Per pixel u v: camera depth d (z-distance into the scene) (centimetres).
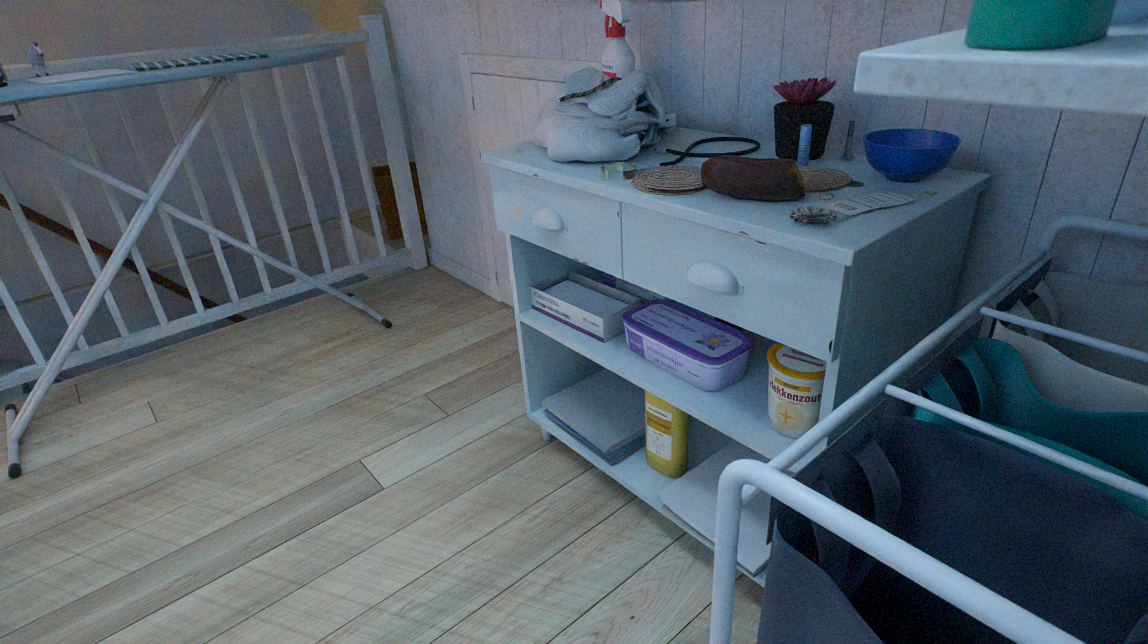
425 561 130.8
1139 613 52.8
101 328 281.4
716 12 126.0
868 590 74.6
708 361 109.4
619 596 120.4
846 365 85.4
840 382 85.9
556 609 118.8
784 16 115.7
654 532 133.7
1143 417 63.9
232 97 291.4
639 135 120.8
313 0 272.1
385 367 199.5
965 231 98.8
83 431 179.3
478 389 185.3
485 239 227.3
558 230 118.6
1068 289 89.3
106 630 121.0
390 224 299.0
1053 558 58.5
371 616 120.0
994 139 97.0
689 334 118.2
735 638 111.4
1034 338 74.9
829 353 81.9
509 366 195.4
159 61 188.7
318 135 321.1
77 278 275.5
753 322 89.9
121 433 177.3
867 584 74.4
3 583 132.8
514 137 191.6
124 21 258.2
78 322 175.3
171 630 120.2
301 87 308.8
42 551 140.0
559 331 136.9
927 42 29.9
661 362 120.0
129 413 185.9
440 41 207.3
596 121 112.2
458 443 164.0
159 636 119.2
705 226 90.5
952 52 26.3
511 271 141.3
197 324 219.5
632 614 116.8
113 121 266.2
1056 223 88.4
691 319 123.3
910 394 62.7
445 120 222.7
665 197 95.2
